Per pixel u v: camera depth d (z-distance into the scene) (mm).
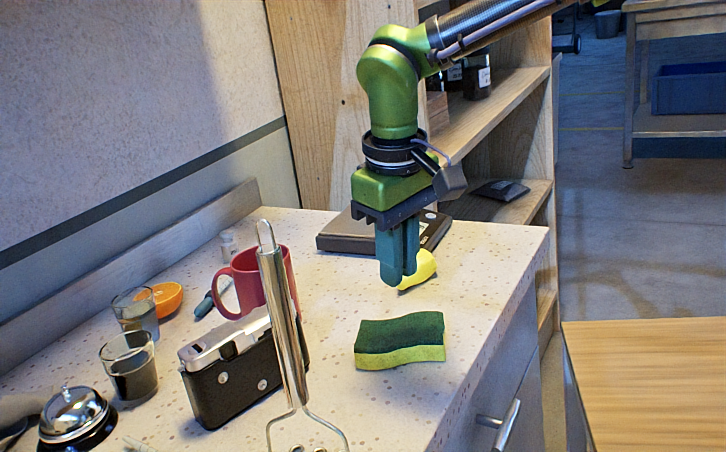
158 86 1073
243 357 685
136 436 696
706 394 773
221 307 863
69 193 942
